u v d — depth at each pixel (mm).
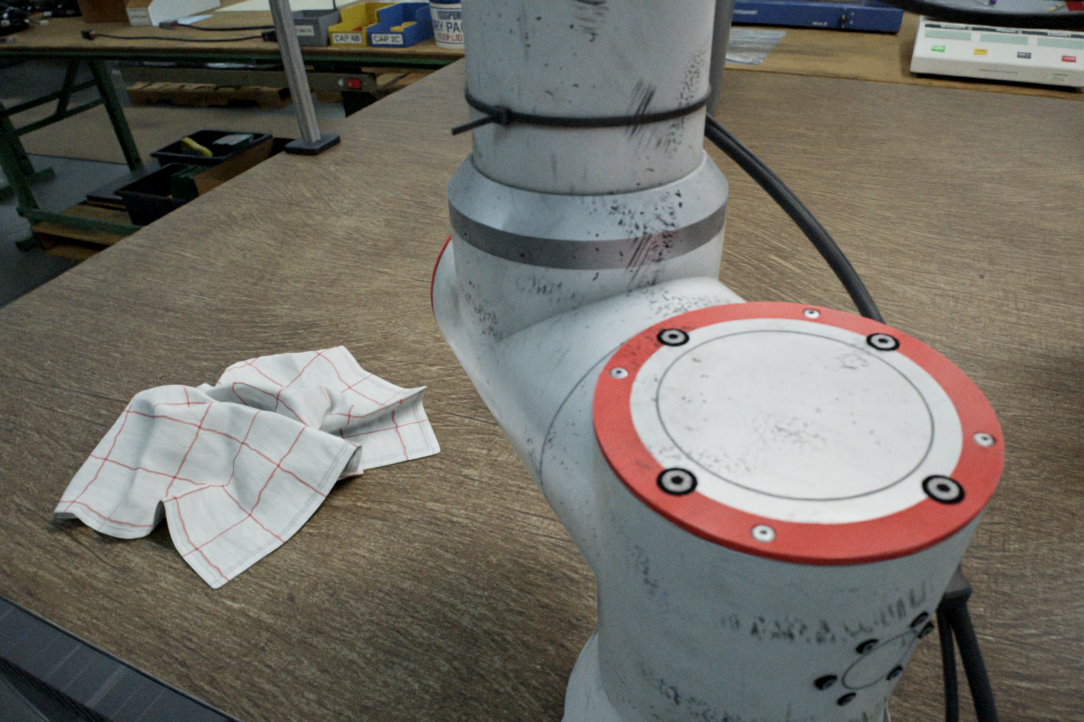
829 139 1009
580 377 262
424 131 1122
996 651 387
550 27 231
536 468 283
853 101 1141
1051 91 1222
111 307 747
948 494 184
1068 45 1207
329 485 502
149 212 2680
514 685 392
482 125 251
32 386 641
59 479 540
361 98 1980
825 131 1035
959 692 370
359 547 475
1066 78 1195
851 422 209
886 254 741
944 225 787
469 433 558
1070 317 635
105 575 464
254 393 539
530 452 285
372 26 1710
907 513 181
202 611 439
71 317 736
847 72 1348
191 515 490
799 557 174
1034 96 1136
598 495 228
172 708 391
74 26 2389
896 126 1042
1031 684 370
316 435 510
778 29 1651
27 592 455
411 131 1126
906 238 767
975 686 232
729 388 225
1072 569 425
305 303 727
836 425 209
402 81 4235
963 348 607
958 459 195
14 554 482
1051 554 435
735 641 202
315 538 483
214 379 633
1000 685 371
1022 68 1214
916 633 213
